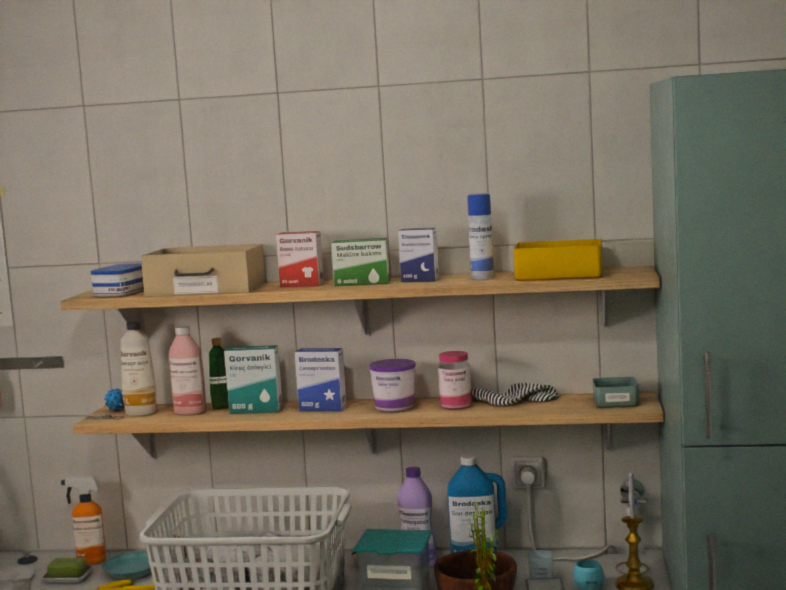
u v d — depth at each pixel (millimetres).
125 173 2914
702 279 2173
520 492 2888
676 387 2297
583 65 2707
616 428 2828
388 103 2788
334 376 2782
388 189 2820
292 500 2807
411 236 2709
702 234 2161
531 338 2824
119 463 3040
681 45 2667
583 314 2796
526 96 2737
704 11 2648
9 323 3020
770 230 2141
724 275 2166
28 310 3010
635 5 2669
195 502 2836
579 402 2737
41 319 3009
